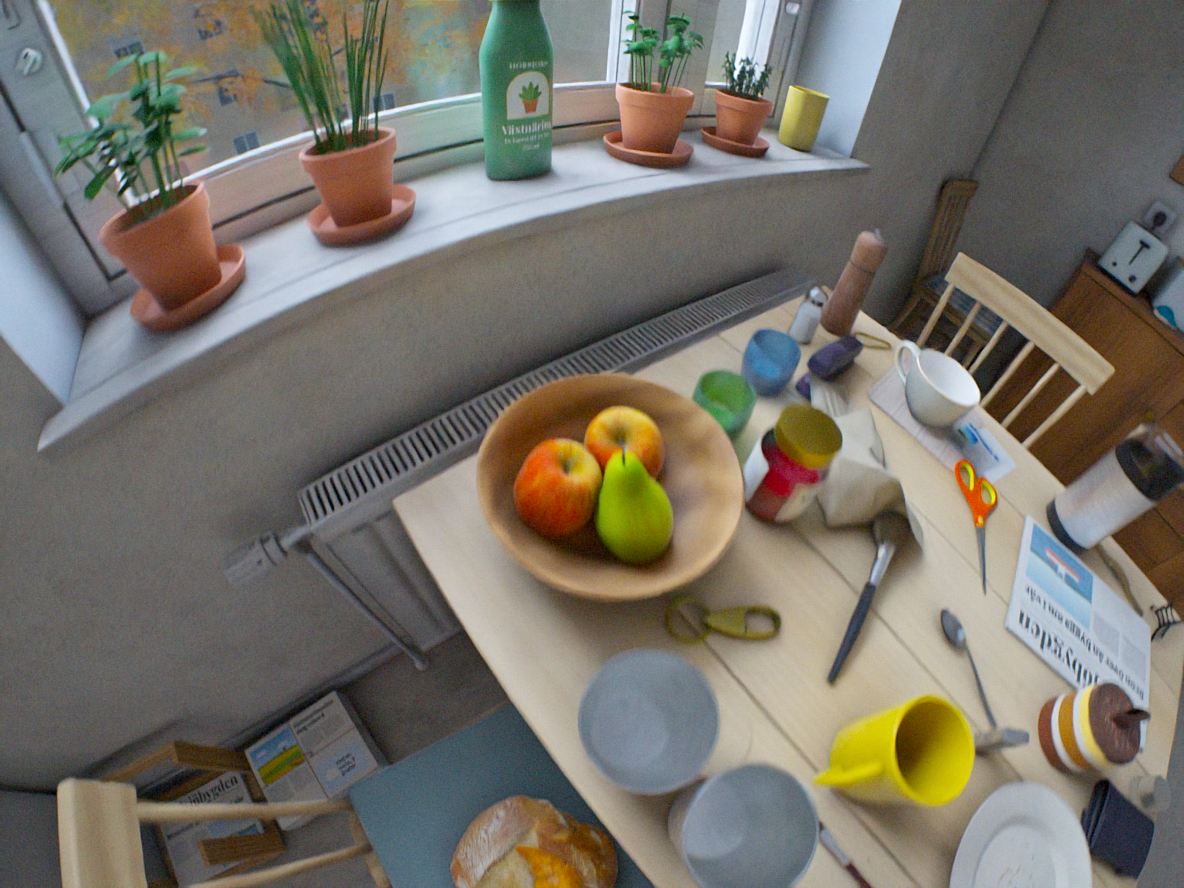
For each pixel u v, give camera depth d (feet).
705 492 1.429
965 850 0.827
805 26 2.105
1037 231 3.925
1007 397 4.325
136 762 1.915
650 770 0.991
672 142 1.822
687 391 1.834
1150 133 2.280
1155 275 2.908
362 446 1.880
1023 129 3.419
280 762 2.615
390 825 1.619
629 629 1.281
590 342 2.363
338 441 1.773
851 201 2.937
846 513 1.451
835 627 1.291
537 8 1.169
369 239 1.341
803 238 2.907
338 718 2.864
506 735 1.905
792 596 1.350
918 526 1.420
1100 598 1.304
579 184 1.650
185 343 1.046
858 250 1.807
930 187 3.719
